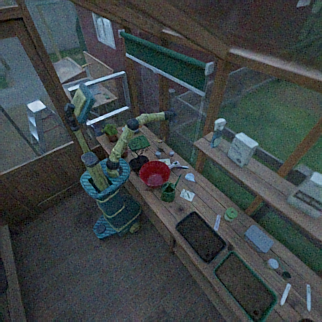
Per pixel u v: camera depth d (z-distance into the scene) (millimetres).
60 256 1993
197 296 1732
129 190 2257
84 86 1126
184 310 1665
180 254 1754
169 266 1907
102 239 2054
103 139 2115
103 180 1414
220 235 1353
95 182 1420
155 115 1392
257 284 1111
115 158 1412
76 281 1833
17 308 1501
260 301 1057
